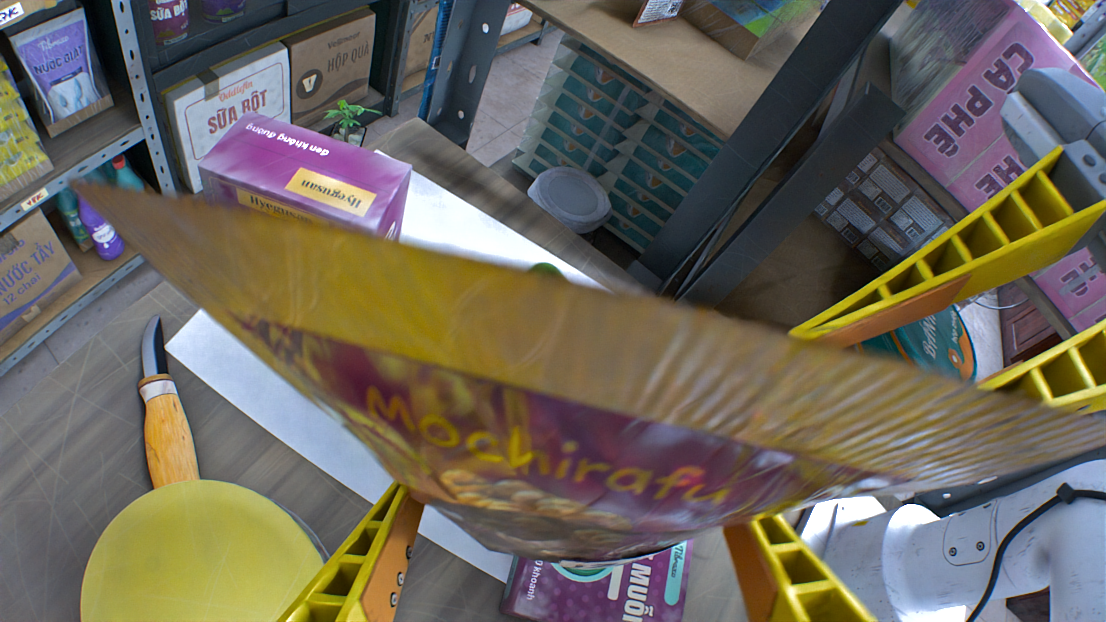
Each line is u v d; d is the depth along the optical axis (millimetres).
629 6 533
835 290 687
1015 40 266
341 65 1594
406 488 102
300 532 210
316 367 72
